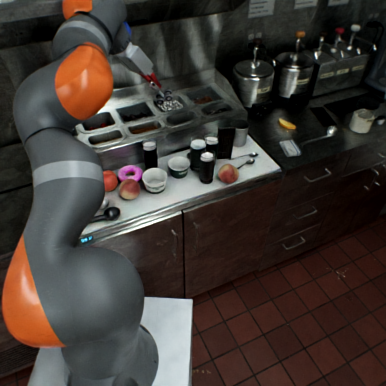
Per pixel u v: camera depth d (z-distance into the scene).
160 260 1.515
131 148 1.450
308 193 1.702
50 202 0.605
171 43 1.530
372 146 1.648
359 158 1.694
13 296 0.557
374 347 1.826
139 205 1.326
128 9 1.436
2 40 1.311
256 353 1.810
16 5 1.054
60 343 0.563
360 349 1.819
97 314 0.554
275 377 1.724
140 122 1.535
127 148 1.441
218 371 1.747
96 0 0.924
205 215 1.438
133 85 1.677
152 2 1.458
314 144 1.599
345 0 1.867
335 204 1.912
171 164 1.454
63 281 0.552
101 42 0.834
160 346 0.910
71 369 0.717
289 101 1.792
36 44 1.255
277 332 1.890
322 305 2.003
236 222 1.576
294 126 1.678
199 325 1.920
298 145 1.594
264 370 1.750
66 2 0.929
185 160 1.449
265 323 1.927
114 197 1.357
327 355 1.799
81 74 0.667
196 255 1.536
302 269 2.176
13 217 1.255
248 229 1.663
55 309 0.539
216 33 1.585
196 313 1.970
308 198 1.735
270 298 2.037
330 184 1.739
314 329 1.900
